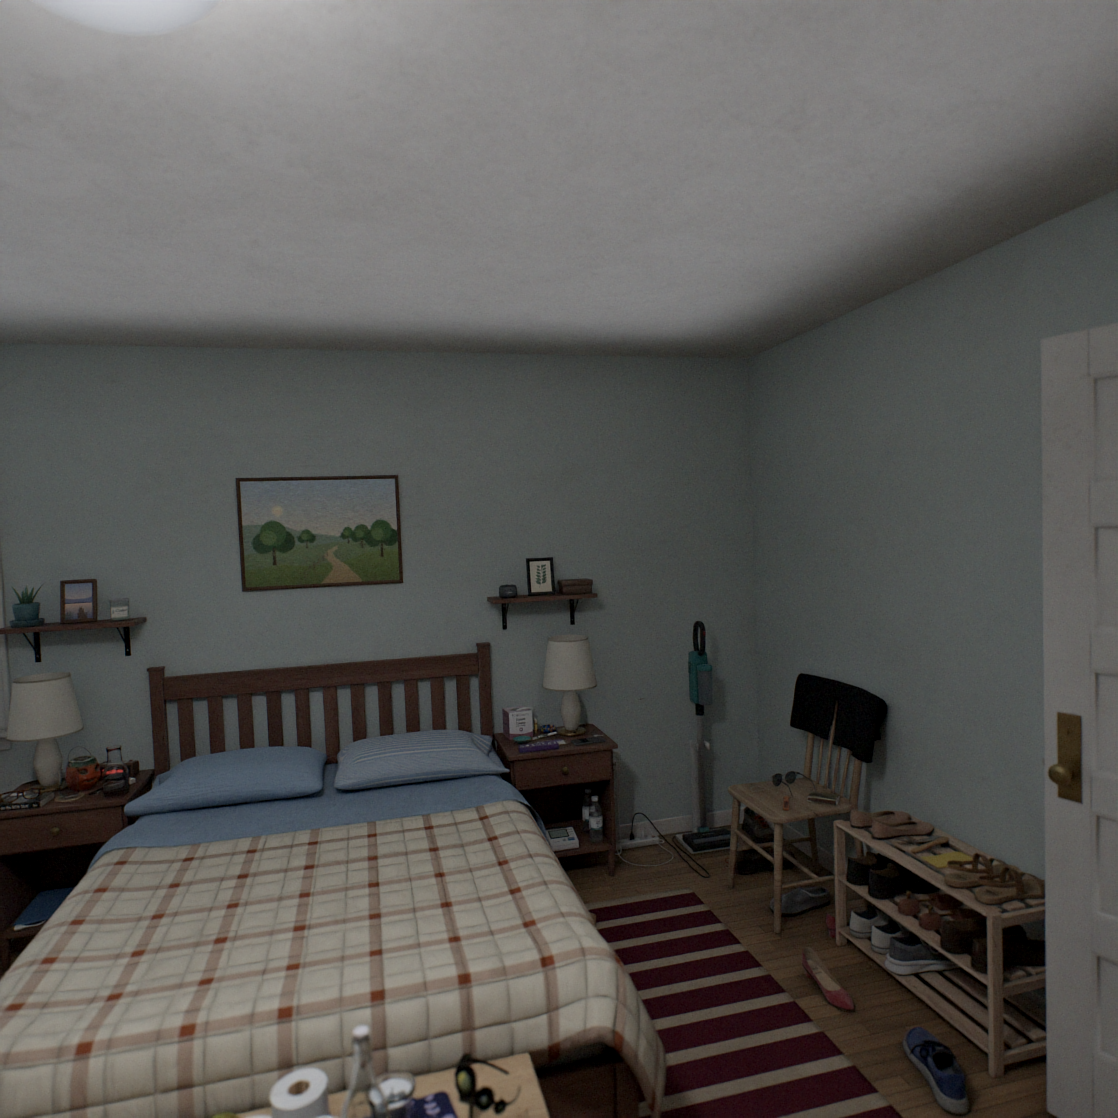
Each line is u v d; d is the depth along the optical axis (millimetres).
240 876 2317
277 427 3422
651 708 3919
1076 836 1926
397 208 1988
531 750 3369
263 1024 1605
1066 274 2194
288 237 2153
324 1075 1476
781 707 3830
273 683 3407
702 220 2142
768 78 1465
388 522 3550
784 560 3737
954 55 1413
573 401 3760
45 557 3211
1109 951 1877
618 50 1361
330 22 1258
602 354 3768
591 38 1325
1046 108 1612
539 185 1885
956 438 2626
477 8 1238
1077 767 1912
